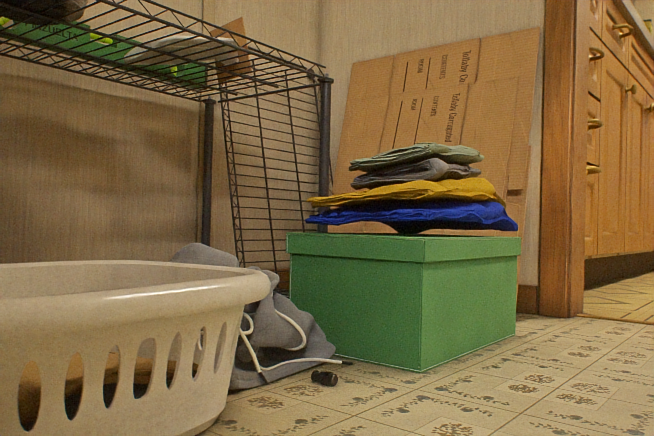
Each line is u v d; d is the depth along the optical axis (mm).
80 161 1031
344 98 1503
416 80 1340
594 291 1658
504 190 1130
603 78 1596
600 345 872
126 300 350
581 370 712
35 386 347
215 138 1278
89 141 1044
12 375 314
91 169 1048
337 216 794
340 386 614
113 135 1082
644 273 2450
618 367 733
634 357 794
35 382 354
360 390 601
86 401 354
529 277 1187
